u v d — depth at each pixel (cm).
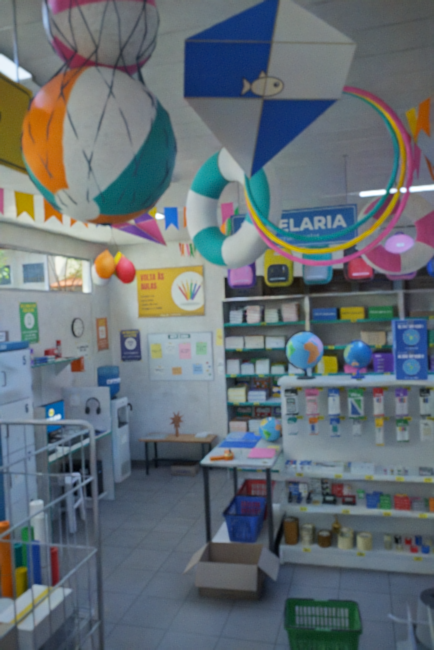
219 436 655.8
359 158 327.5
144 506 536.3
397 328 401.6
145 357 677.9
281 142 143.3
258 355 637.5
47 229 538.4
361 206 486.4
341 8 161.8
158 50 182.8
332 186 400.6
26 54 181.6
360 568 391.0
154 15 108.2
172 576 391.0
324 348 577.9
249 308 600.6
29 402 435.1
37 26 164.6
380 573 382.4
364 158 328.0
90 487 541.9
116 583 384.3
